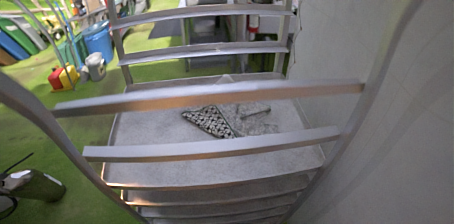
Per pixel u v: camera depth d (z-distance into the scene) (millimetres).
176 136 642
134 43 3477
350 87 334
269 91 315
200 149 434
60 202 1274
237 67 2825
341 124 706
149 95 329
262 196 624
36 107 241
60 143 297
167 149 430
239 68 2808
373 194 484
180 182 526
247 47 765
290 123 689
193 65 2864
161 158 398
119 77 2678
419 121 333
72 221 1179
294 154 598
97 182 416
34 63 3253
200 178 539
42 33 3964
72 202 1288
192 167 563
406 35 339
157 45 3356
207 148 436
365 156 550
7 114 2062
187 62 2644
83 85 2566
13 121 1966
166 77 2656
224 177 543
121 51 689
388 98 437
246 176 546
